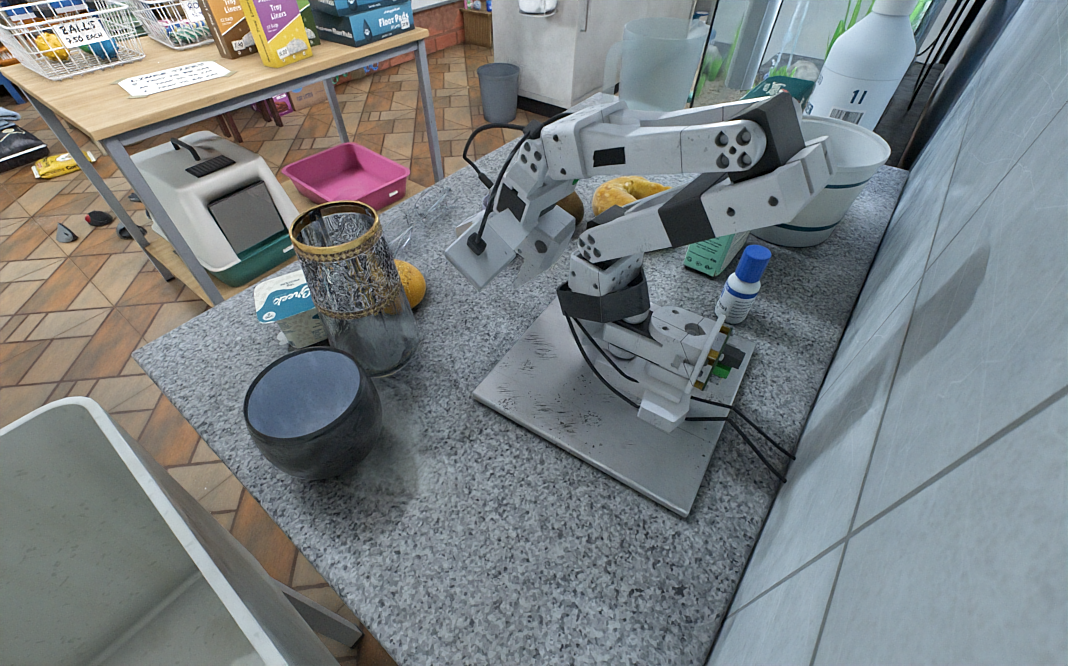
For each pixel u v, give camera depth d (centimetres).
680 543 30.6
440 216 58.4
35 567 43.1
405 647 26.8
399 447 35.8
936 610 10.5
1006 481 10.7
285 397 34.5
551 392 37.9
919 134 99.3
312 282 31.6
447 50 392.1
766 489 33.1
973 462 12.3
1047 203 16.8
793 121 21.4
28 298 177.2
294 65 125.8
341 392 36.7
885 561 13.9
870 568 14.5
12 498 39.4
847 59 52.9
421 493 33.2
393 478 34.0
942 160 45.1
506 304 47.0
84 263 192.1
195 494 122.0
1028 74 30.5
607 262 32.0
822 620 15.7
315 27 135.9
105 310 172.0
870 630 12.6
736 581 29.1
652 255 52.3
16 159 246.7
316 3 134.6
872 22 51.2
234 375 41.0
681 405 35.1
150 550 51.7
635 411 36.6
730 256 48.2
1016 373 12.7
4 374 151.2
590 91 283.6
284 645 30.2
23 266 191.1
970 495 11.7
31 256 195.9
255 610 30.5
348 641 94.8
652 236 26.5
